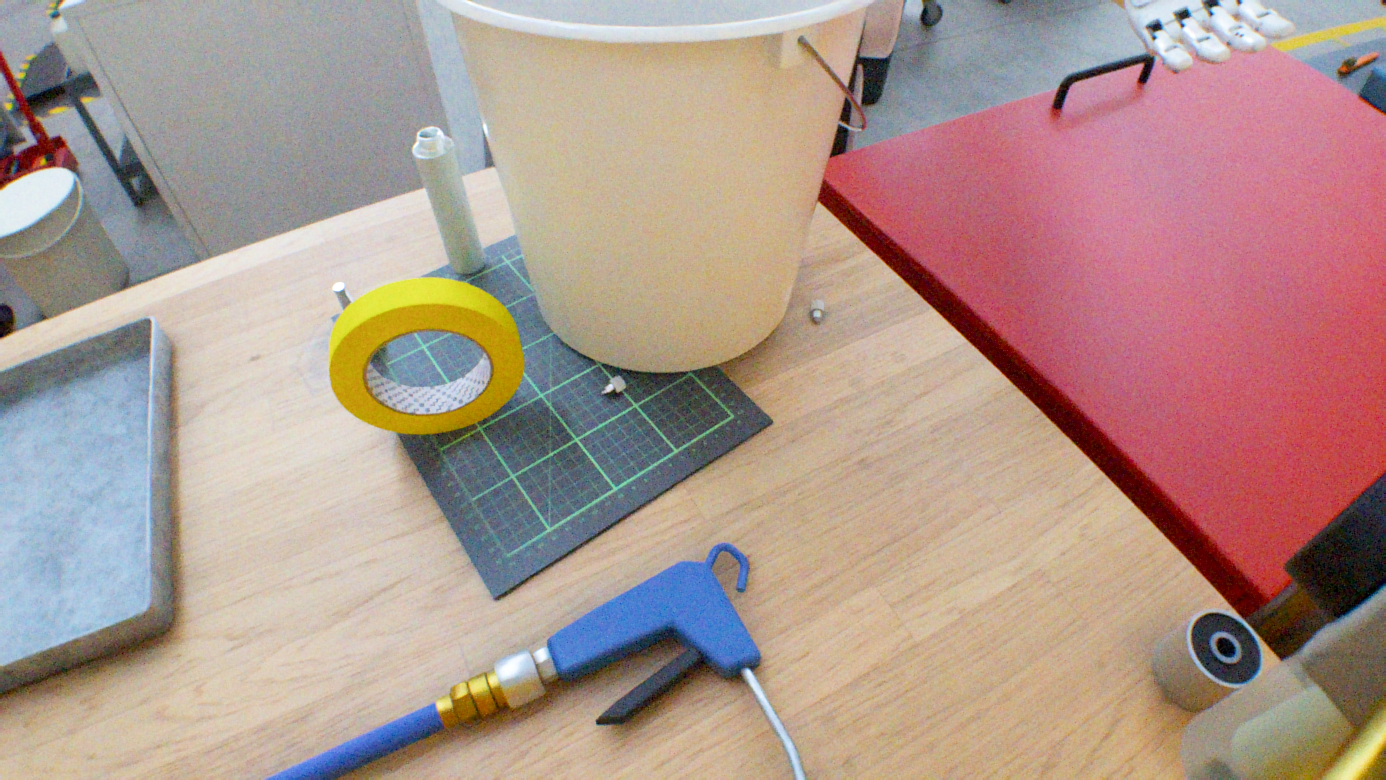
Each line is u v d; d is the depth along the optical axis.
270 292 0.612
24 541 0.452
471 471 0.484
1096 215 0.663
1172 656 0.369
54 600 0.424
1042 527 0.449
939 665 0.396
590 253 0.447
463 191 0.563
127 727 0.377
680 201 0.404
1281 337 0.557
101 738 0.372
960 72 2.665
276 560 0.447
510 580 0.433
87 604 0.423
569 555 0.446
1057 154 0.730
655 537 0.453
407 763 0.369
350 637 0.414
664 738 0.376
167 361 0.551
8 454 0.501
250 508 0.472
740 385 0.531
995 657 0.398
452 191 0.552
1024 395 0.519
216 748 0.372
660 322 0.487
